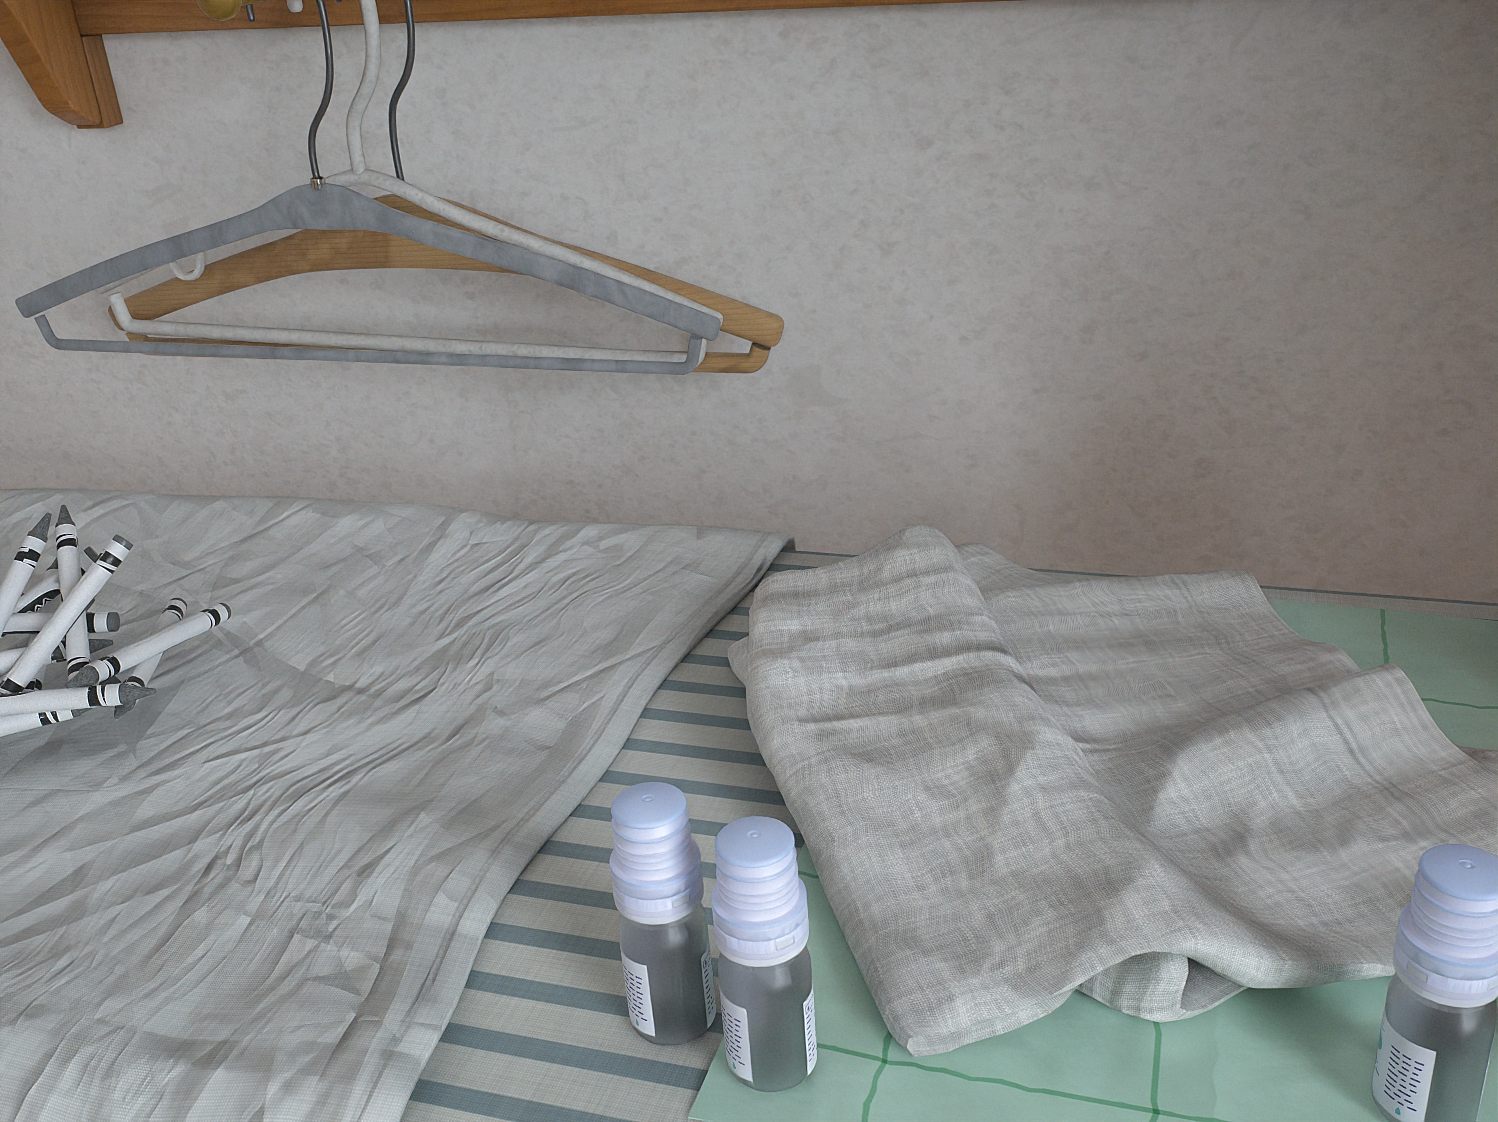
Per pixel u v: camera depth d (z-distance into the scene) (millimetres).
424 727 579
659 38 808
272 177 918
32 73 875
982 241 804
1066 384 825
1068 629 600
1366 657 582
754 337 803
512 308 909
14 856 520
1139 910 401
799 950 383
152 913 487
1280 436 803
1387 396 776
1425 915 349
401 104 871
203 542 753
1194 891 414
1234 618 606
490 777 542
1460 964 345
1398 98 713
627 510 949
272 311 963
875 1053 412
